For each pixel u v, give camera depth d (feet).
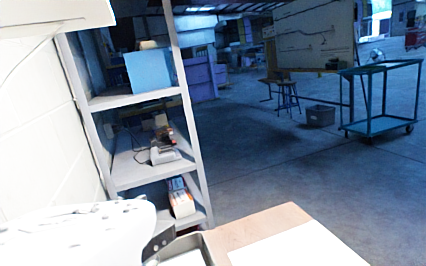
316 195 7.096
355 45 10.523
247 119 15.783
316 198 6.966
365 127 10.132
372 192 6.790
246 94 24.148
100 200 3.771
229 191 8.113
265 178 8.497
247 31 60.414
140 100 3.925
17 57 2.235
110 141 6.264
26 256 0.347
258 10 97.601
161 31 90.208
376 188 6.925
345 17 10.309
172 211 5.154
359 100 15.492
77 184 2.925
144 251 0.523
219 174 9.363
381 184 7.058
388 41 56.850
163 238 0.583
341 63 10.581
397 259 4.784
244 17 60.171
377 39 61.075
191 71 22.965
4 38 1.684
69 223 0.465
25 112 2.100
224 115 17.781
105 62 9.147
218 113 18.674
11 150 1.753
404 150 8.659
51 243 0.381
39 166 2.101
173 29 3.801
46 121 2.501
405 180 7.050
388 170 7.662
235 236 2.652
